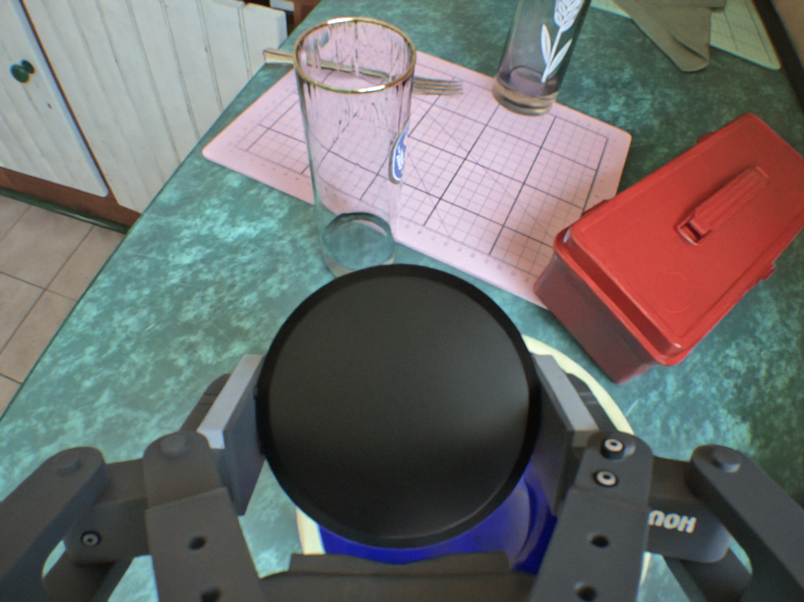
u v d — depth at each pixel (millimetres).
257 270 319
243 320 299
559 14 346
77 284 1302
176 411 266
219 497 69
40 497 73
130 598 215
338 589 62
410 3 523
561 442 99
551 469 105
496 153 397
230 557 59
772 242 292
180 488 78
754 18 633
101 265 1342
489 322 113
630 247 271
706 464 82
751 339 330
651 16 572
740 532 70
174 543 61
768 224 300
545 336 314
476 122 415
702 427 291
